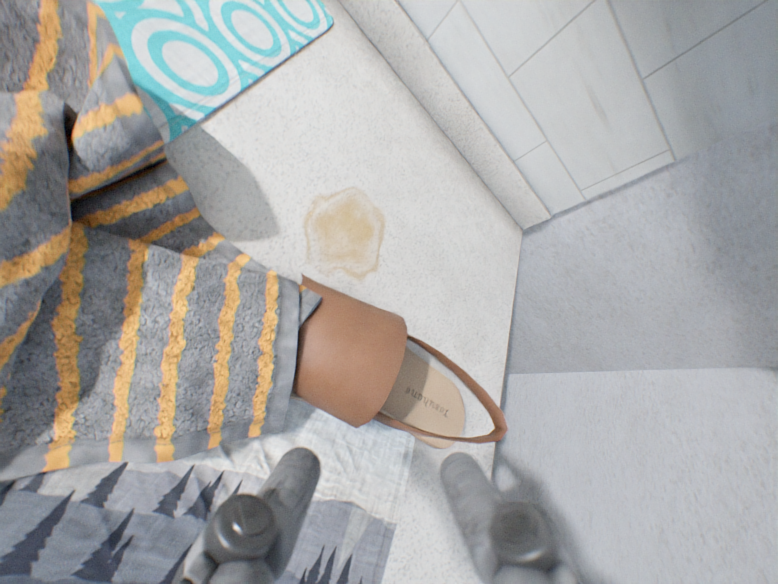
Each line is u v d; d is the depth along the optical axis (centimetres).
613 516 64.2
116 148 13.8
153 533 15.0
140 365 14.7
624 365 76.4
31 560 12.6
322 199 26.7
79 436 13.9
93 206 15.2
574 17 30.3
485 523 7.2
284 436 19.8
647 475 64.0
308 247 24.6
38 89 15.5
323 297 20.6
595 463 71.7
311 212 25.6
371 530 21.9
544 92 36.0
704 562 52.7
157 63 20.5
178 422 14.6
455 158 43.5
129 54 19.5
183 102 20.9
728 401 61.5
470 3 32.0
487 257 42.3
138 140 14.1
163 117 19.8
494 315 39.7
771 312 50.3
